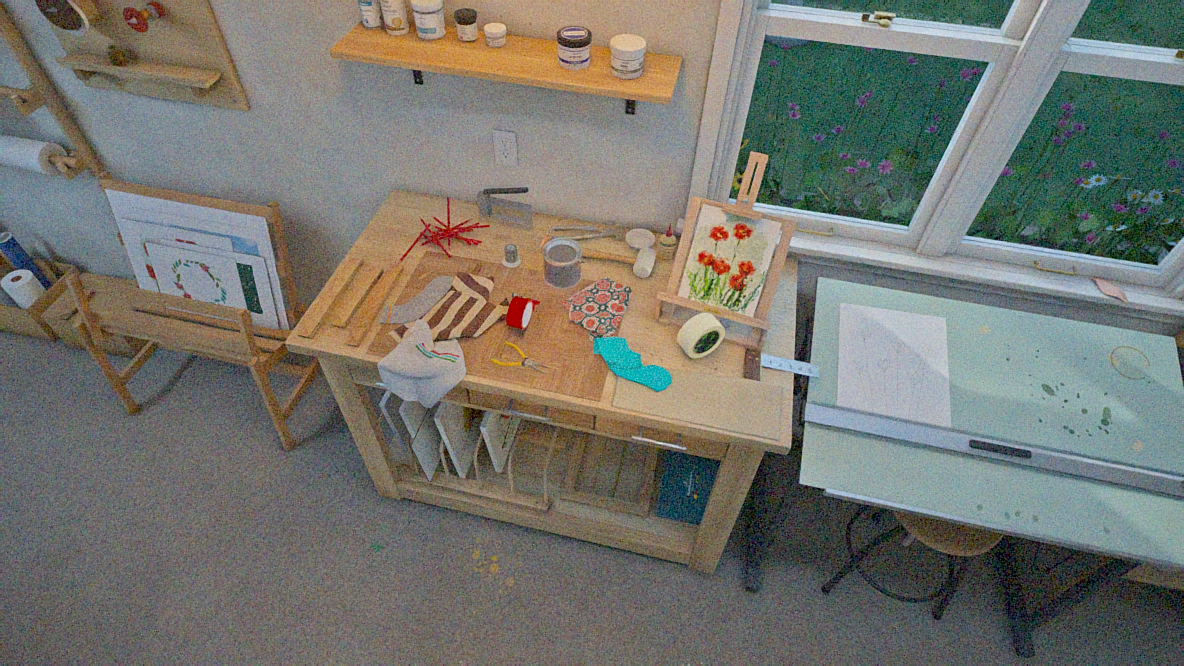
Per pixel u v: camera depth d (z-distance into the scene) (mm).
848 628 2141
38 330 2817
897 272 1932
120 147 2327
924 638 2125
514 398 1738
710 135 1750
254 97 2027
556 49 1638
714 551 2118
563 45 1530
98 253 2842
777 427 1575
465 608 2160
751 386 1629
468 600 2177
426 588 2200
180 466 2482
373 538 2311
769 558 2290
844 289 1852
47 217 2736
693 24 1563
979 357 1743
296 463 2499
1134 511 1552
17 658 2036
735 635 2120
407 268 1917
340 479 2459
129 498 2393
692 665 2059
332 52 1615
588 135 1851
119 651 2055
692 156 1823
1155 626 2163
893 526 2377
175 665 2031
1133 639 2135
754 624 2144
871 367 1742
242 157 2225
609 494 2308
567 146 1893
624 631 2122
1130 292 1808
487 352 1712
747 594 2207
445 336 1719
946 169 1715
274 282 2345
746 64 1636
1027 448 1620
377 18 1673
